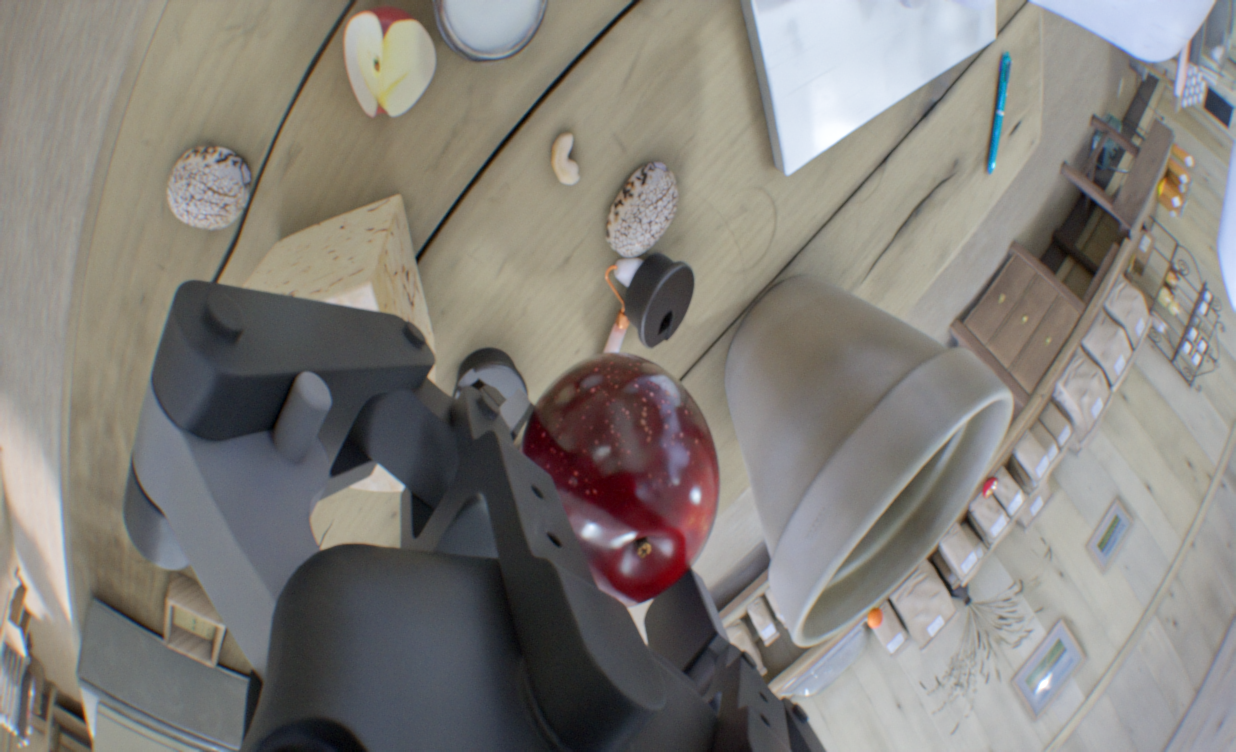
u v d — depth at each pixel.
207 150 0.159
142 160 0.138
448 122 0.238
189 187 0.150
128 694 0.202
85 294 0.136
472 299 0.305
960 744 2.207
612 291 0.353
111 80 0.423
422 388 0.081
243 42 0.151
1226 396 1.557
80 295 0.133
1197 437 1.707
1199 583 1.402
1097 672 1.780
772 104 0.306
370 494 0.348
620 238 0.307
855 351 0.317
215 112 0.159
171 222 0.168
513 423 0.100
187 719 0.265
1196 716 1.018
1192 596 1.419
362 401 0.059
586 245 0.323
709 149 0.323
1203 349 1.676
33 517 0.551
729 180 0.344
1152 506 1.868
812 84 0.305
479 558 0.052
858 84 0.320
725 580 3.100
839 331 0.339
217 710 0.311
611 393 0.113
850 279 0.470
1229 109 1.577
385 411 0.074
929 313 2.478
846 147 0.373
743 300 0.418
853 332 0.332
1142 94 2.596
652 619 0.136
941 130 0.410
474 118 0.244
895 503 0.440
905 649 2.474
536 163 0.276
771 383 0.363
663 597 0.139
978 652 2.394
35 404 0.496
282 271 0.187
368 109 0.199
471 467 0.067
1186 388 1.865
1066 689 1.890
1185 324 1.969
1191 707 1.125
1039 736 1.885
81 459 0.168
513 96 0.248
